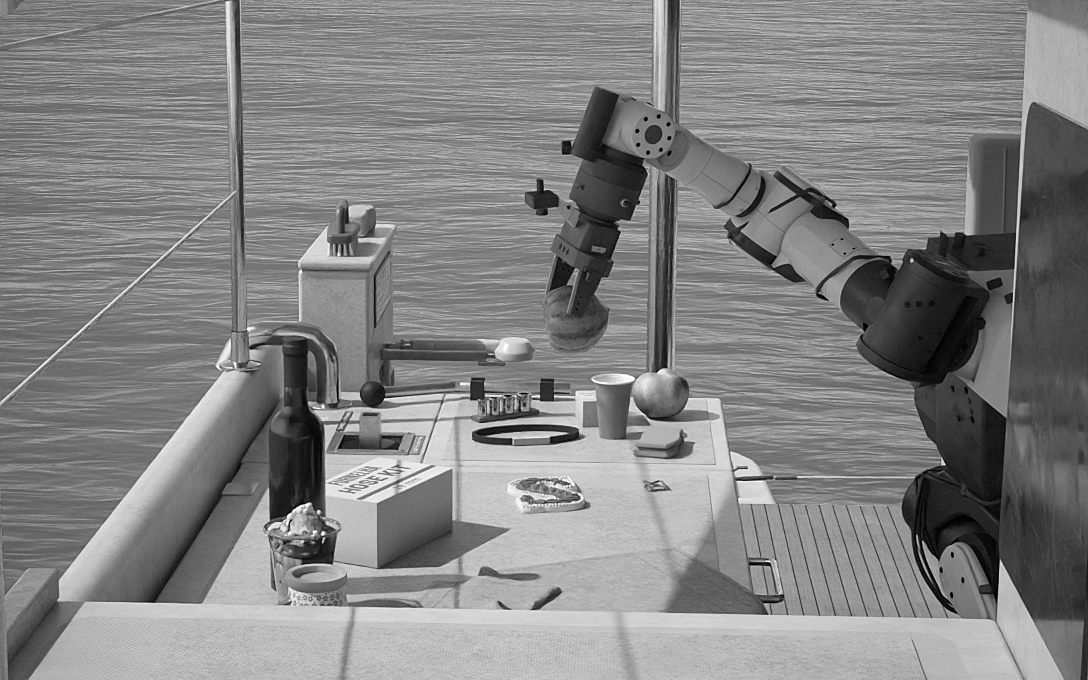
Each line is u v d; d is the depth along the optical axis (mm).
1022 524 2257
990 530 3079
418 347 4224
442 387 3938
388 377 4248
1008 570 2334
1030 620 2239
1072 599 2003
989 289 2943
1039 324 2181
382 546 3011
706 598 2888
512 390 3944
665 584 2942
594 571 2993
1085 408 1959
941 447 3115
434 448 3629
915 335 2892
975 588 3089
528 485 3364
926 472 3230
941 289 2871
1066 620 2029
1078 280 1997
